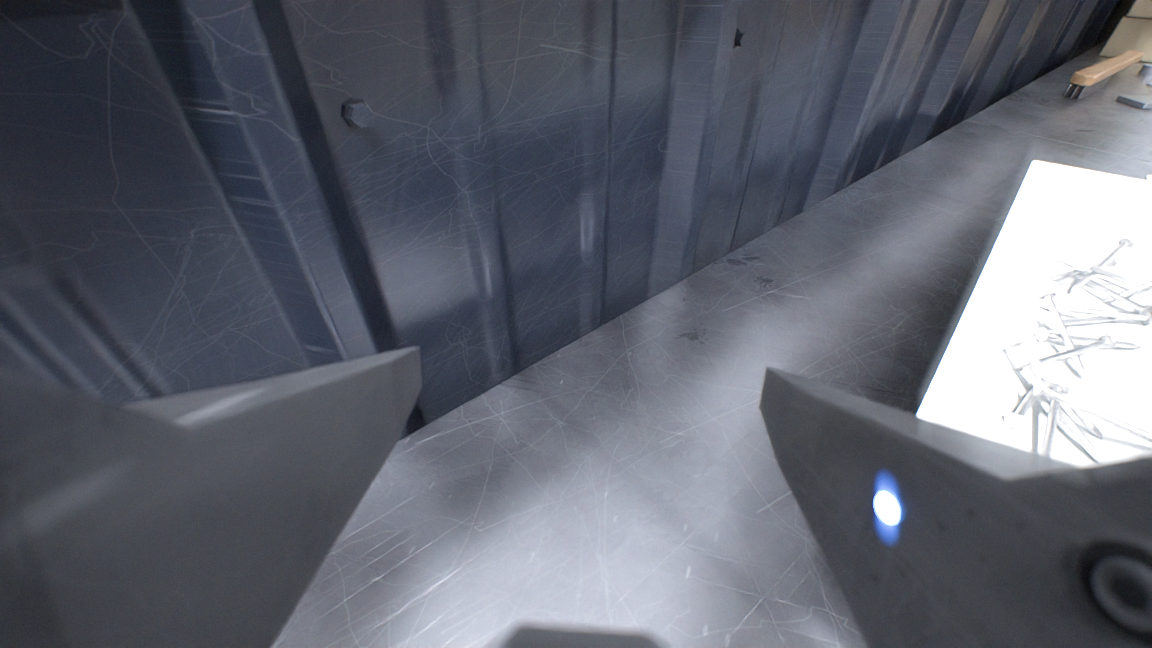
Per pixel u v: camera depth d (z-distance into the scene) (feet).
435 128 0.643
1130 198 0.985
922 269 1.057
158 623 0.171
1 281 0.436
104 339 0.513
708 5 0.803
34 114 0.405
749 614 0.529
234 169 0.494
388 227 0.670
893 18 1.218
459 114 0.646
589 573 0.563
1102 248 1.051
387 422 0.311
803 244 1.140
